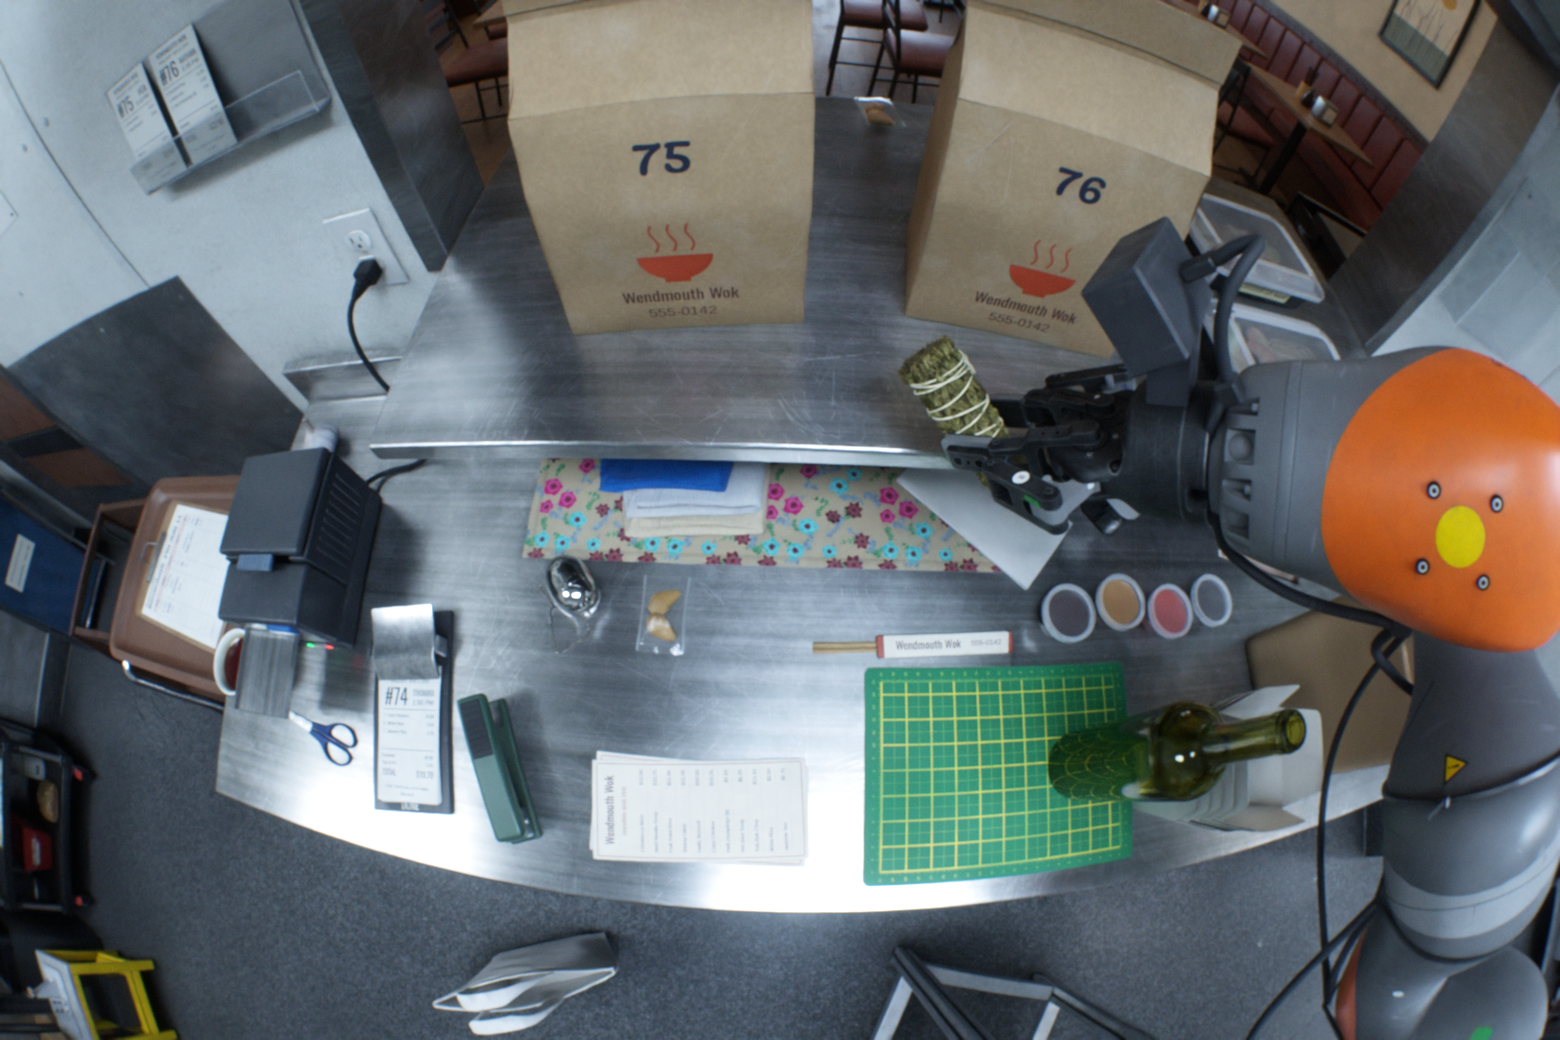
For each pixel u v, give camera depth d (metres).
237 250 0.478
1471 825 0.111
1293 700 0.502
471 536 0.651
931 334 0.495
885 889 0.512
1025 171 0.347
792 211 0.385
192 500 0.743
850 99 0.666
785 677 0.595
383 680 0.571
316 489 0.527
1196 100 0.280
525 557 0.642
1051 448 0.311
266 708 0.482
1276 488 0.193
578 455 0.464
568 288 0.441
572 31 0.280
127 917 0.954
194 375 0.675
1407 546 0.140
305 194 0.436
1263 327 0.478
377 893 1.176
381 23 0.321
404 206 0.477
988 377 0.478
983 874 0.512
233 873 1.130
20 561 0.952
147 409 0.739
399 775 0.531
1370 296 0.508
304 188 0.429
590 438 0.451
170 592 0.671
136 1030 0.654
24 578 0.972
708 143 0.335
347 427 0.714
